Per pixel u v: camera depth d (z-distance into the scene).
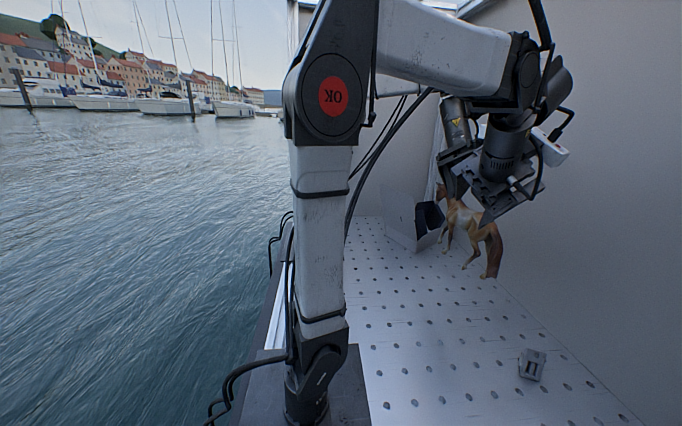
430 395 0.414
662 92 0.369
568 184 0.508
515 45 0.260
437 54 0.237
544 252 0.562
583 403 0.414
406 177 1.075
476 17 0.805
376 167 1.044
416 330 0.537
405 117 0.416
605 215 0.442
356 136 0.220
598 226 0.453
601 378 0.448
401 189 1.091
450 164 0.577
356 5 0.175
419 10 0.216
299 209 0.235
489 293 0.662
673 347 0.357
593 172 0.461
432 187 1.062
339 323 0.284
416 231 0.842
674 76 0.356
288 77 0.223
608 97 0.437
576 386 0.440
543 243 0.564
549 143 0.381
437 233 0.873
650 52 0.382
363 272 0.721
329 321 0.278
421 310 0.593
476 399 0.412
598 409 0.407
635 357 0.400
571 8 0.501
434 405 0.400
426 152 1.049
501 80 0.268
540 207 0.572
